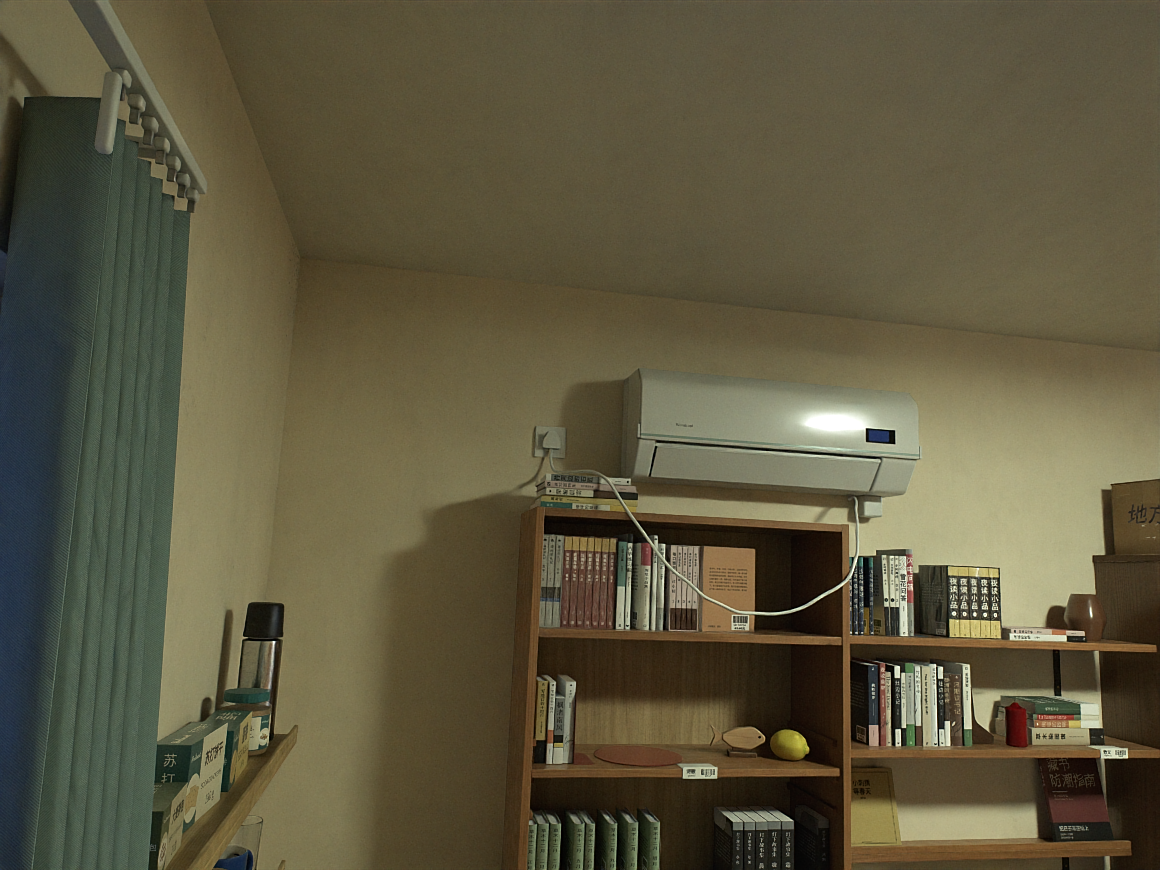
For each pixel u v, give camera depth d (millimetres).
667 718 2230
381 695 2102
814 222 1865
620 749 2110
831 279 2212
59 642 663
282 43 1300
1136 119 1406
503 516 2230
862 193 1716
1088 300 2286
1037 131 1456
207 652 1520
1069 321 2470
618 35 1245
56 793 649
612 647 2229
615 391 2344
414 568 2164
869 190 1702
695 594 2059
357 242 2099
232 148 1430
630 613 2113
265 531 2009
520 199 1814
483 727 2140
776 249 2027
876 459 2277
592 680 2205
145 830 848
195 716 1467
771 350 2459
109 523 757
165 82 1070
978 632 2259
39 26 735
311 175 1744
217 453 1484
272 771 1404
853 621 2183
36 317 669
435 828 2082
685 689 2252
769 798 2254
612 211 1854
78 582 675
